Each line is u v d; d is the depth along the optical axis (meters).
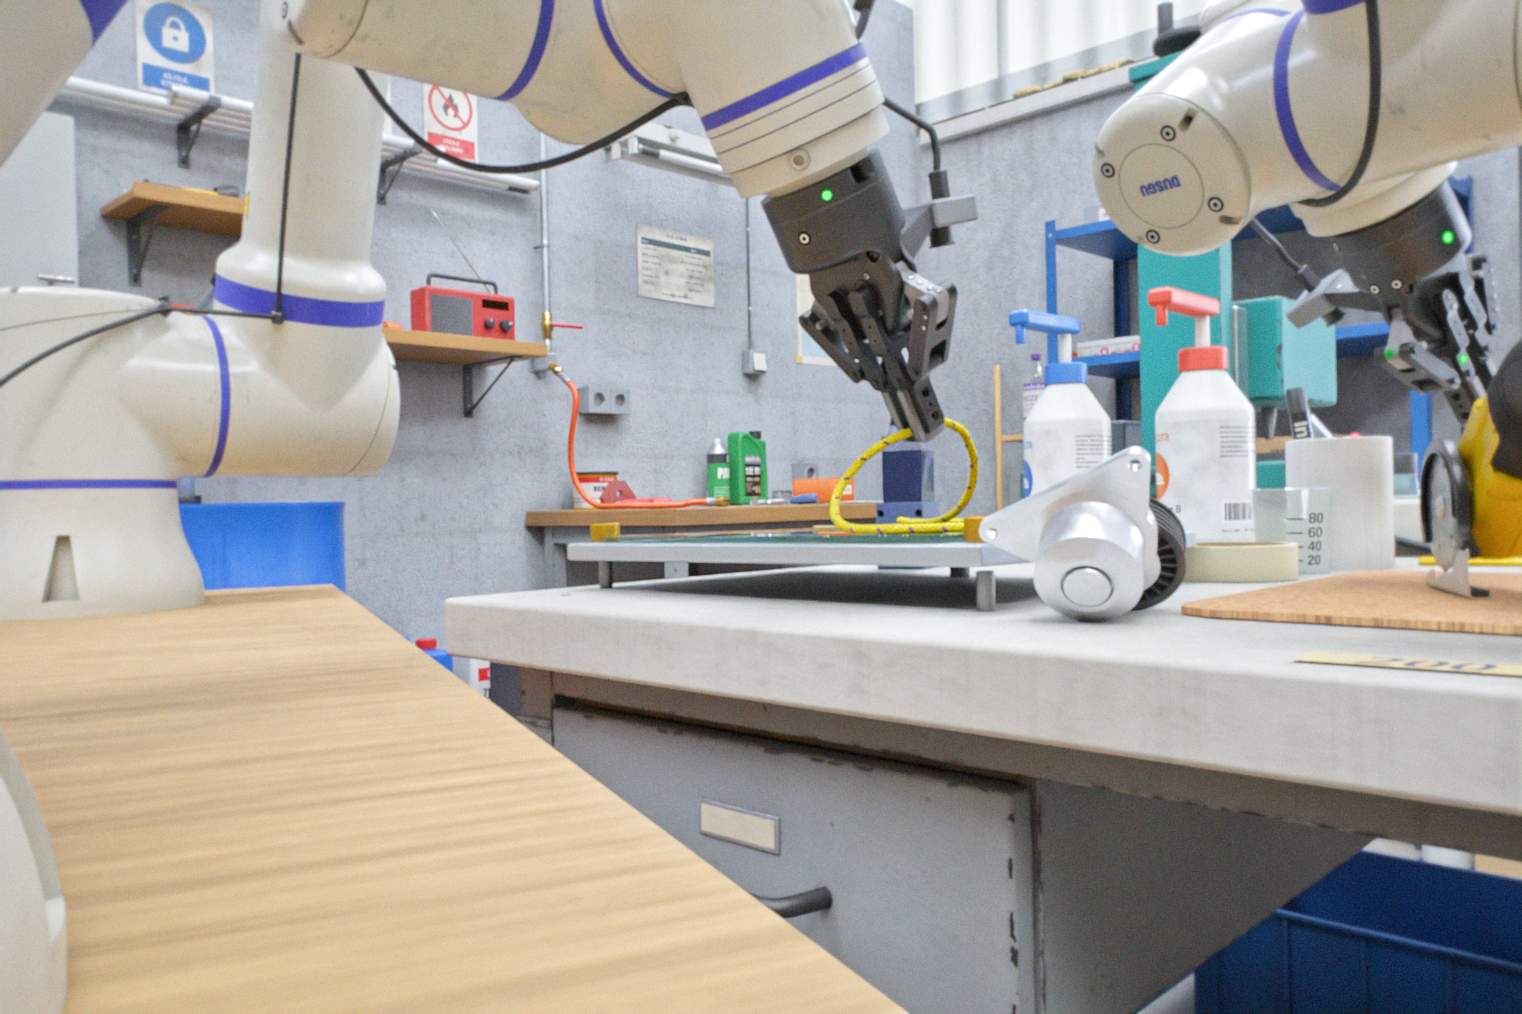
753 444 3.474
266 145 1.067
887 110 4.141
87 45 0.376
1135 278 3.665
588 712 0.741
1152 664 0.431
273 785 0.359
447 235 2.857
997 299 4.028
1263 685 0.402
